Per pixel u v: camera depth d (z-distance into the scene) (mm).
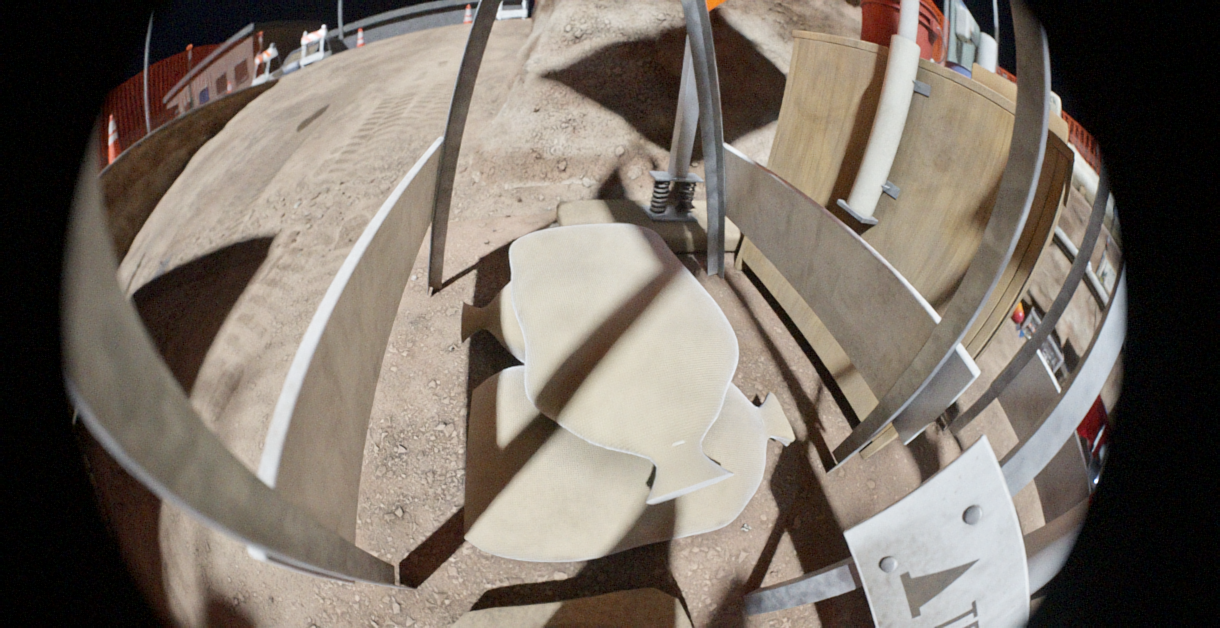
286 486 98
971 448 113
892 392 280
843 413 504
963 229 230
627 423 302
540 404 332
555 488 323
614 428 301
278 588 201
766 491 408
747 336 647
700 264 832
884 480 390
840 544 325
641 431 299
